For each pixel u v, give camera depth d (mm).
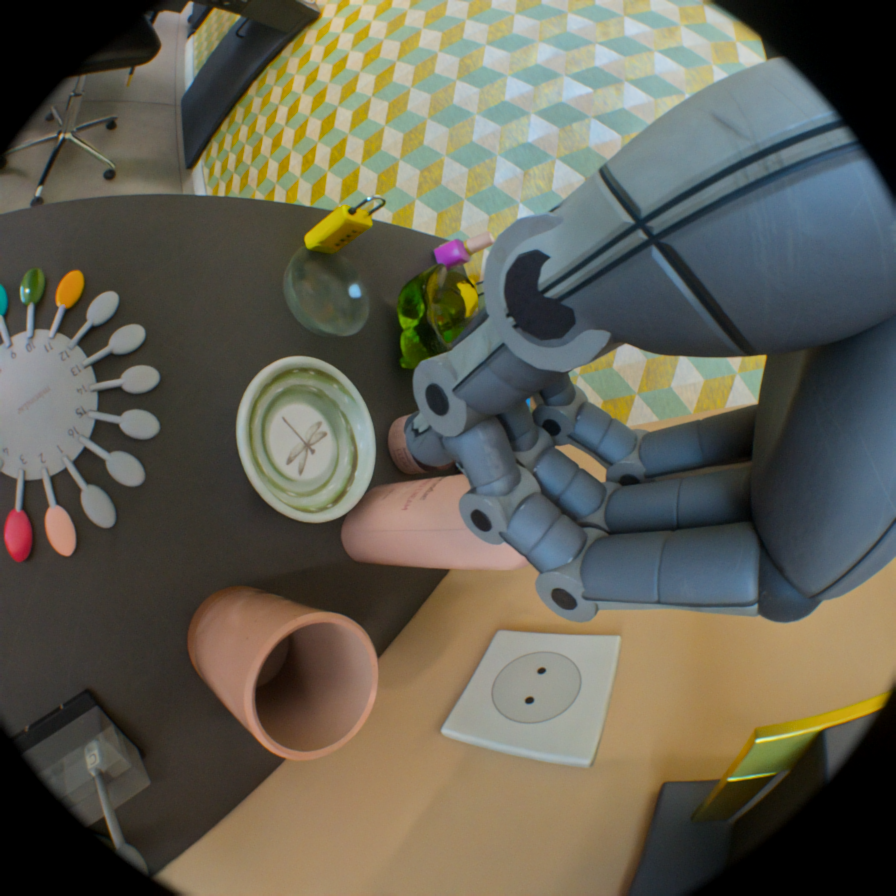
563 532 74
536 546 75
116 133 529
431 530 178
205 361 160
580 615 70
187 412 149
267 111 603
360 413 226
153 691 101
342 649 139
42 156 318
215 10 471
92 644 85
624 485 96
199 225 156
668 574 50
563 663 164
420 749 143
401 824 98
